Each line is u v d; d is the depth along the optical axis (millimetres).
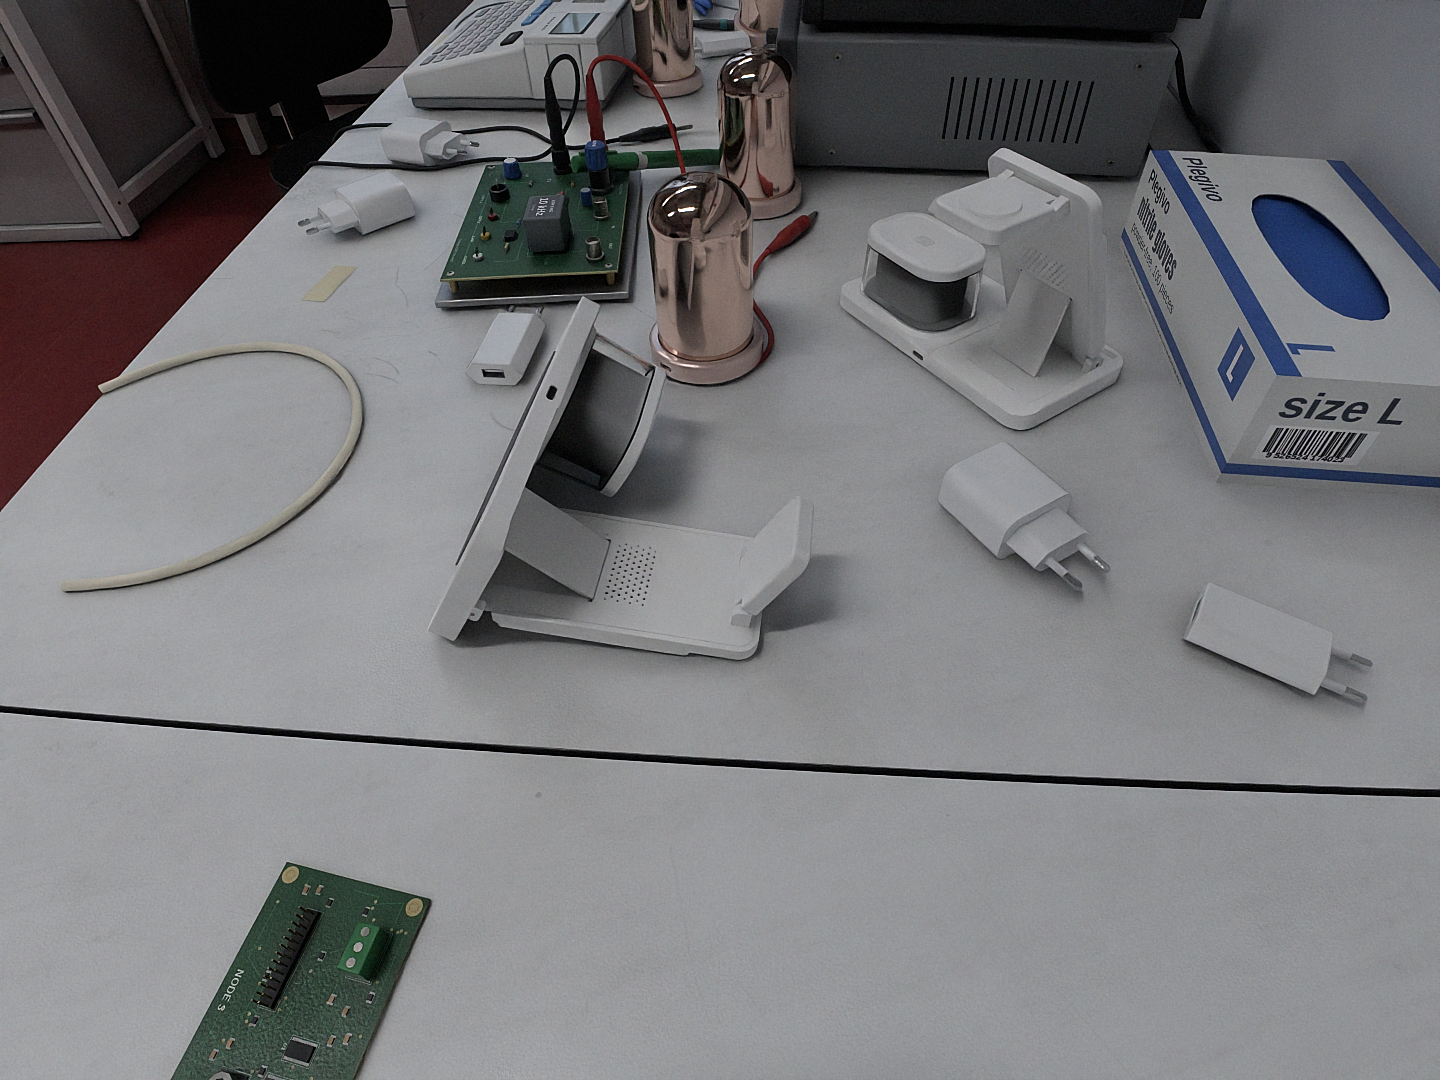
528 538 340
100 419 468
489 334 483
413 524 404
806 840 294
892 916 276
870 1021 254
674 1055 250
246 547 397
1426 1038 242
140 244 2488
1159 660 339
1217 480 406
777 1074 245
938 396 457
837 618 359
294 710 335
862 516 399
